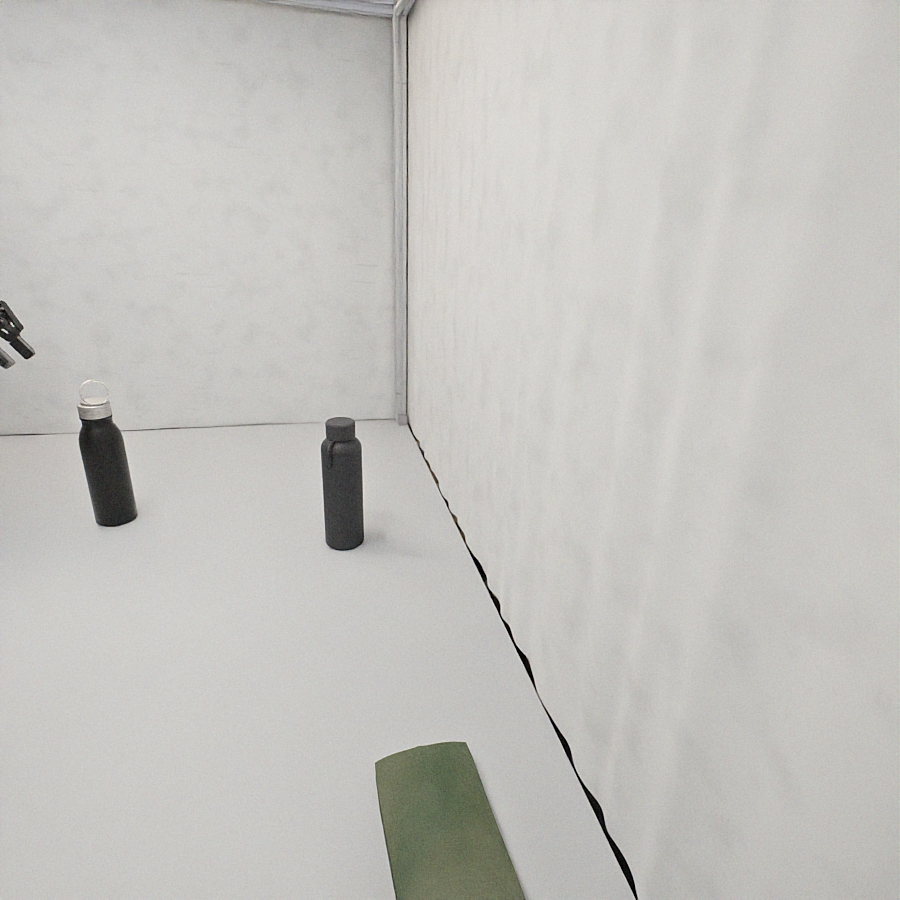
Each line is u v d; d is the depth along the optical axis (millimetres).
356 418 1818
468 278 1051
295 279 1626
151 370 1632
